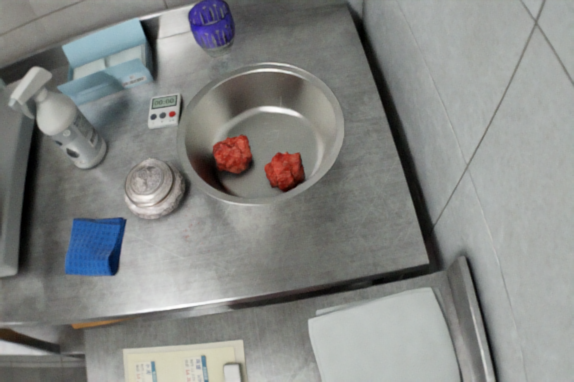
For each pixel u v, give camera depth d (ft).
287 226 2.616
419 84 2.554
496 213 1.814
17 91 2.110
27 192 2.878
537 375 1.520
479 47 1.643
